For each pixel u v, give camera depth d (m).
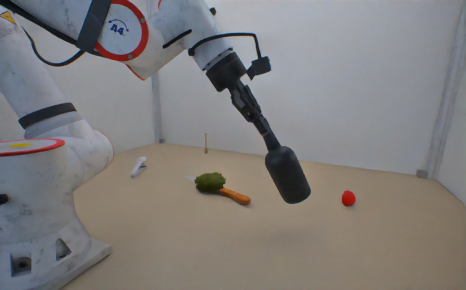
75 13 0.301
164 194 0.726
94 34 0.297
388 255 0.467
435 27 0.831
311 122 1.073
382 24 0.891
